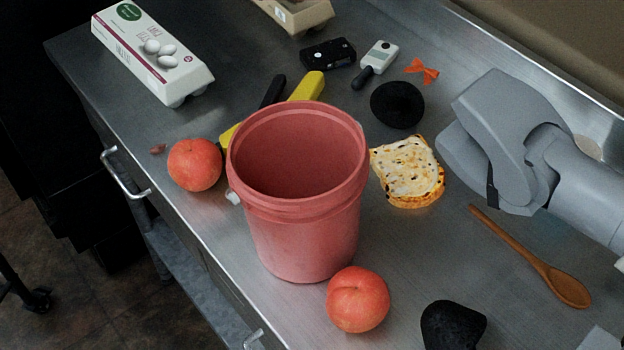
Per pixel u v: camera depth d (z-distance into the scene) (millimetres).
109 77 1227
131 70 1182
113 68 1244
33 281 2006
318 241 829
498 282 896
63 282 1999
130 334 1872
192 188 996
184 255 1716
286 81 1191
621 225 563
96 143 1669
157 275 2000
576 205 586
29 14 1351
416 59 1196
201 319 1893
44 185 1643
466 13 1133
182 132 1120
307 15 1226
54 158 1614
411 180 1001
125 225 1918
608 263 905
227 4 1361
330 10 1249
